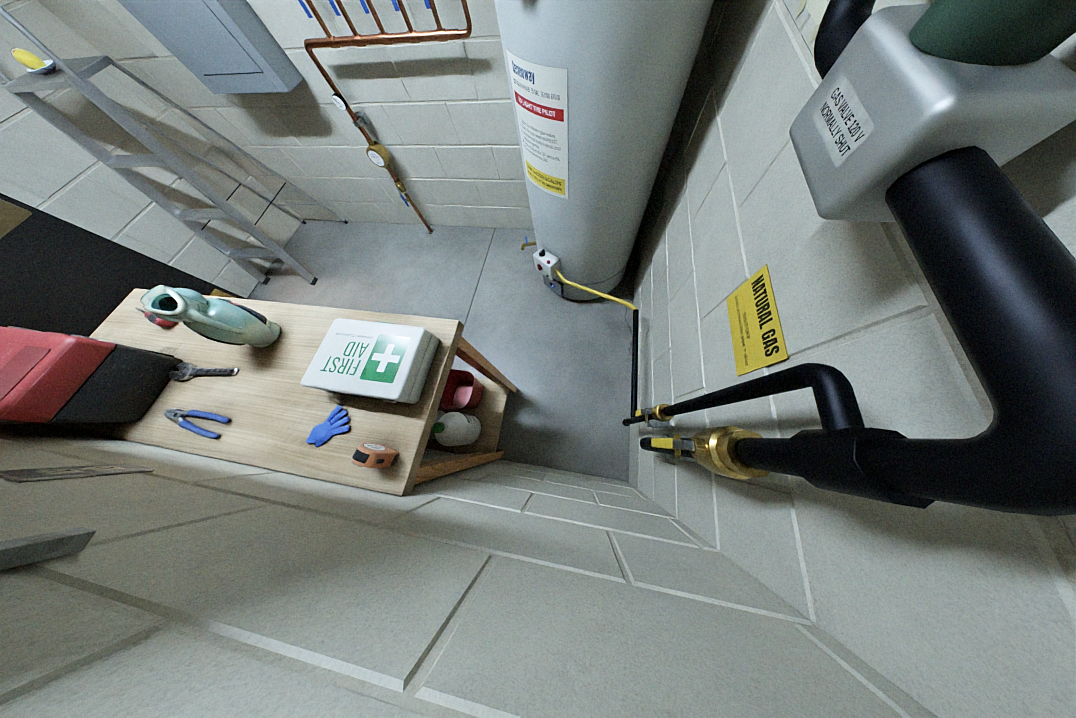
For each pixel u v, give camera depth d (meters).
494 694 0.163
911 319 0.241
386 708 0.146
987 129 0.151
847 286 0.301
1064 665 0.151
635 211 1.062
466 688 0.164
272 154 1.679
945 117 0.150
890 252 0.261
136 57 1.271
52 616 0.168
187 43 1.081
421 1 0.962
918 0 0.261
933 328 0.223
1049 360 0.117
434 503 0.502
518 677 0.176
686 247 0.821
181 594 0.201
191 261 1.640
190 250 1.631
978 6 0.143
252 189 1.838
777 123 0.454
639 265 1.563
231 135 1.594
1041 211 0.176
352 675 0.164
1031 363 0.121
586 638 0.220
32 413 0.491
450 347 0.630
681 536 0.533
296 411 0.594
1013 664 0.167
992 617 0.177
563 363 1.511
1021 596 0.167
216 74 1.179
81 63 1.059
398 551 0.311
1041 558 0.161
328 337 0.580
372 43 1.036
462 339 0.726
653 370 1.029
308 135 1.521
